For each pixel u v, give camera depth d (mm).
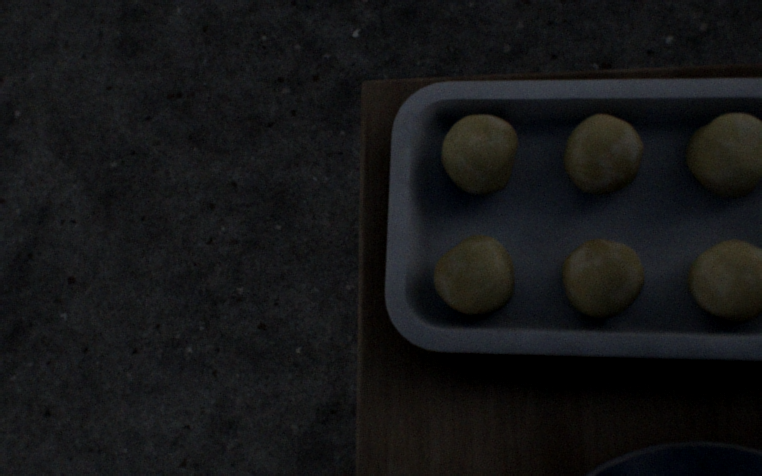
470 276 514
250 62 1390
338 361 1279
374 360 548
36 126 1416
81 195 1382
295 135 1356
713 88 532
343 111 1354
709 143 514
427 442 534
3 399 1333
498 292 516
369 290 557
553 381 532
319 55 1377
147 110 1396
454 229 554
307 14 1393
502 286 515
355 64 1367
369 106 581
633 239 538
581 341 513
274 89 1376
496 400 534
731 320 511
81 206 1379
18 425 1322
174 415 1295
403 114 554
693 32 1308
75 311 1346
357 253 1307
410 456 534
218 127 1375
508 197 553
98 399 1314
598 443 521
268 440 1270
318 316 1296
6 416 1327
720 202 536
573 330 521
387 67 1359
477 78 576
